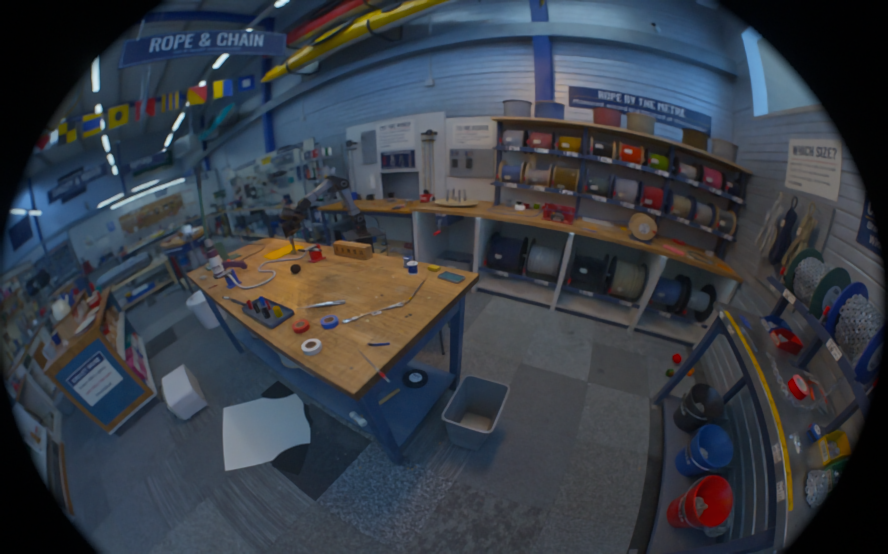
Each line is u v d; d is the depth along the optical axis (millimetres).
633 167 1479
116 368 845
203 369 1590
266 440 1159
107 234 2939
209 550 439
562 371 1666
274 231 4379
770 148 530
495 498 949
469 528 815
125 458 657
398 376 1435
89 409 557
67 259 2556
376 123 2559
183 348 1783
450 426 1060
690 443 779
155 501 530
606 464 1021
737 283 1199
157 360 1586
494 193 2555
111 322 1114
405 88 2285
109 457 571
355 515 855
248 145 4129
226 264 1167
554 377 1624
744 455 592
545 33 1165
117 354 857
